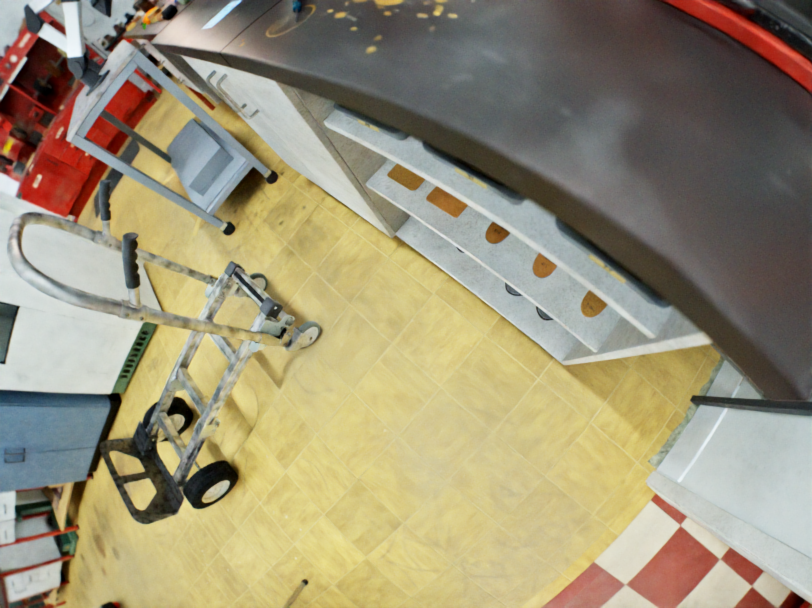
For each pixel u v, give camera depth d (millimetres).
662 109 148
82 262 1060
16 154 1339
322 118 530
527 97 171
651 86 152
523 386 974
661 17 161
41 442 935
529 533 867
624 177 147
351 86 210
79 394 1171
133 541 1249
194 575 1106
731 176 130
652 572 722
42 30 379
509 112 171
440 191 703
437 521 944
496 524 899
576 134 158
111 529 1320
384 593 919
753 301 116
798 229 112
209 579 1082
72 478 1209
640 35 162
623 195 145
